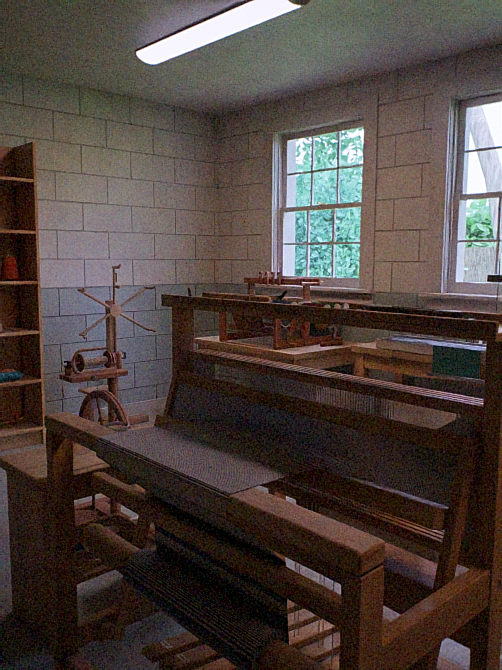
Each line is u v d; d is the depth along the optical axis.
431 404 1.391
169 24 3.198
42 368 4.058
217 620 1.377
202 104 4.868
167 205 4.971
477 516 1.299
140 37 3.391
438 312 1.343
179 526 1.528
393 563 1.515
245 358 1.900
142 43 3.486
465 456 1.268
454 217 3.782
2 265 3.959
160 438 1.552
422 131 3.839
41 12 3.052
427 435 1.338
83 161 4.450
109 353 2.798
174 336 2.052
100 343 4.680
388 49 3.558
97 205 4.557
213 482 1.248
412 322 1.330
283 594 1.269
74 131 4.383
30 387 4.199
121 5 2.961
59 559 1.819
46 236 4.317
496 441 1.254
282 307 1.615
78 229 4.473
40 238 4.289
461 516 1.263
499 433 1.249
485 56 3.510
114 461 1.491
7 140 4.076
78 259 4.499
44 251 4.317
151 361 5.009
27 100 4.140
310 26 3.212
